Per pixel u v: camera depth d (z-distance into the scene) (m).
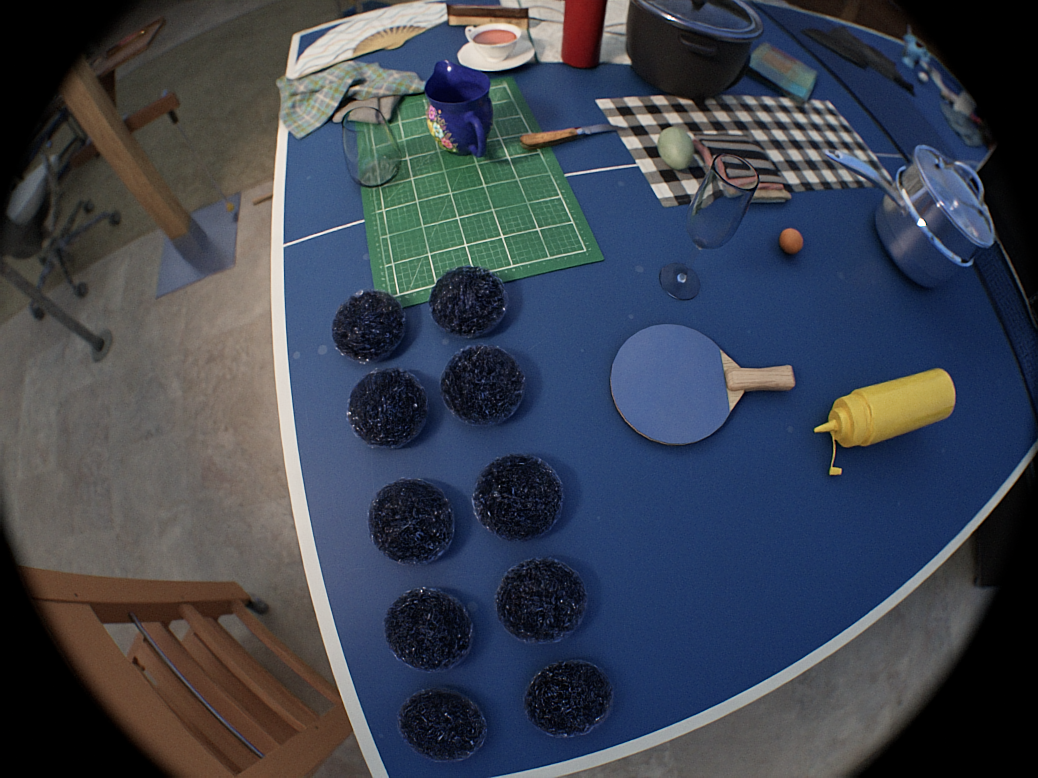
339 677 0.428
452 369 0.551
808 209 0.674
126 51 0.791
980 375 0.560
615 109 0.747
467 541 0.492
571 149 0.704
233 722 0.637
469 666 0.439
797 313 0.597
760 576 0.469
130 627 1.032
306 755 0.555
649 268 0.619
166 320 1.457
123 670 0.407
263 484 1.249
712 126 0.741
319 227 0.649
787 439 0.530
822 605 0.448
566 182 0.673
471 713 0.400
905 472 0.505
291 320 0.591
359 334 0.538
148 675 0.972
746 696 0.411
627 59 0.814
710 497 0.507
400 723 0.389
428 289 0.603
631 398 0.540
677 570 0.477
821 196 0.689
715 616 0.454
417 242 0.631
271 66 2.076
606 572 0.479
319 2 2.418
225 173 1.732
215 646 0.702
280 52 2.138
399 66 0.808
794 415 0.542
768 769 0.891
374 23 0.893
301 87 0.755
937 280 0.575
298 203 0.669
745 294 0.607
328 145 0.718
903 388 0.466
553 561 0.463
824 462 0.517
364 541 0.490
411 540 0.460
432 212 0.651
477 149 0.652
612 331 0.584
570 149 0.704
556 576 0.443
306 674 0.877
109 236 1.644
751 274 0.619
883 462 0.513
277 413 1.331
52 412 1.309
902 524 0.477
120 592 0.568
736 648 0.437
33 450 1.240
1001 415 0.529
